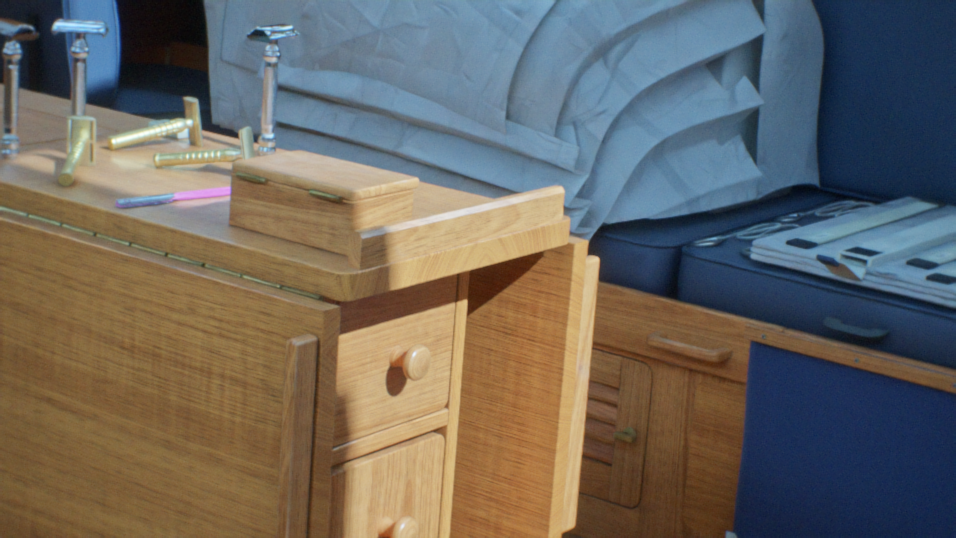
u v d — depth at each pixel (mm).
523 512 1843
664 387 2905
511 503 1849
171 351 1607
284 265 1554
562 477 1827
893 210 3028
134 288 1621
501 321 1824
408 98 2972
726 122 3037
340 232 1573
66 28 1813
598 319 2931
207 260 1601
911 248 2786
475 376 1851
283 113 3121
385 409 1705
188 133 1934
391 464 1728
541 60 2841
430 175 2994
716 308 2840
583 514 3024
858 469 2717
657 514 2946
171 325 1603
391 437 1720
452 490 1810
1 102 2063
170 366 1611
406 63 2961
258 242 1593
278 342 1539
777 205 3183
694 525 2911
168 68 3832
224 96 3236
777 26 3056
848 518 2737
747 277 2804
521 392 1823
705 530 2902
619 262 2922
